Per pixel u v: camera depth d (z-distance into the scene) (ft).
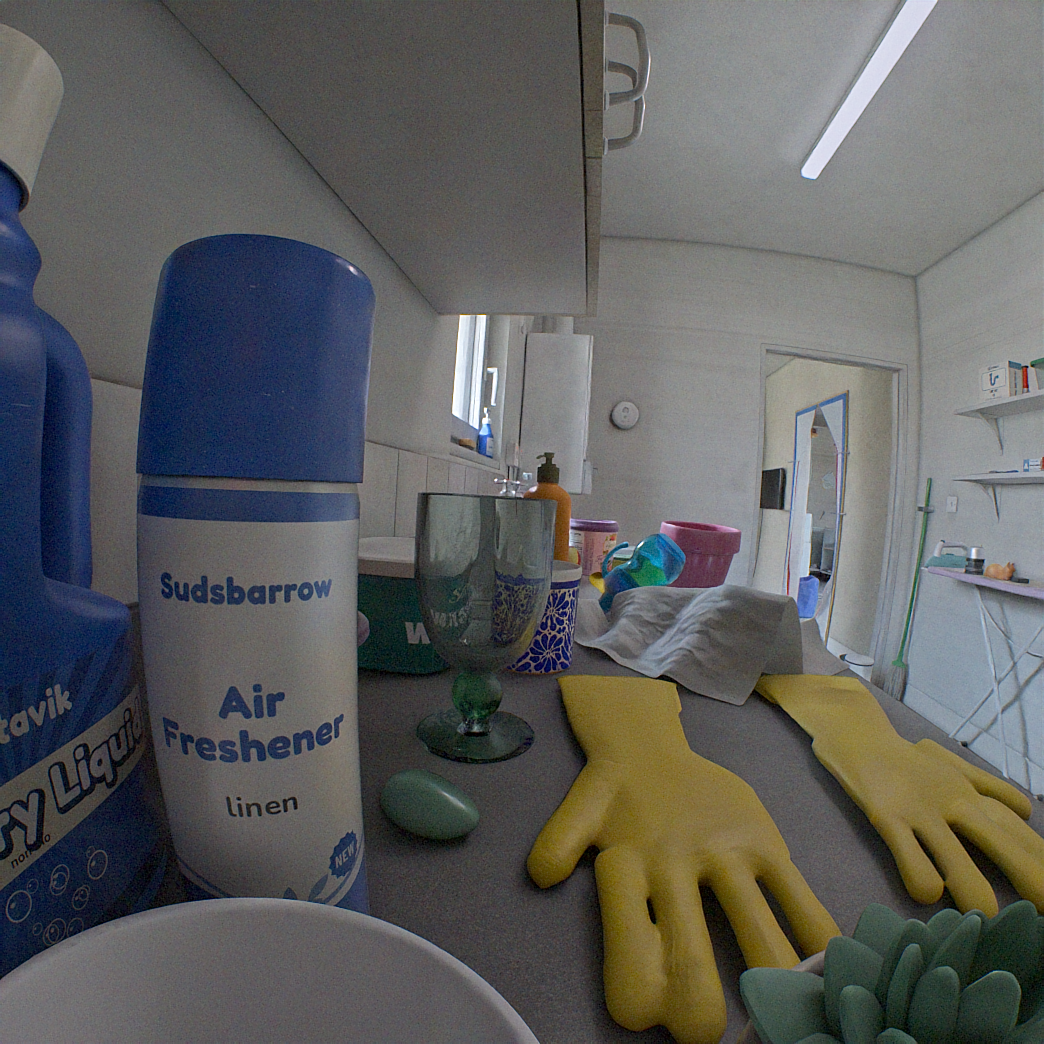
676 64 4.295
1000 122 3.536
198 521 0.284
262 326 0.285
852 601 10.606
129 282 0.859
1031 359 5.175
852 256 7.857
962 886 0.458
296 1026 0.270
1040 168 3.909
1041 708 4.683
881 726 0.966
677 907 0.494
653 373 8.840
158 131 0.807
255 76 0.974
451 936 0.494
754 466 8.709
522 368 6.933
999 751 5.270
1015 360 5.517
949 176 4.873
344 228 1.755
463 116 1.219
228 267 0.273
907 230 6.515
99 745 0.388
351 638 0.380
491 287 2.580
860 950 0.222
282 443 0.302
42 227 0.615
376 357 2.231
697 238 8.380
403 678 1.339
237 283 0.276
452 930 0.504
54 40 0.468
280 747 0.315
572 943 0.493
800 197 6.453
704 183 6.612
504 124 1.254
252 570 0.298
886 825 0.618
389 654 1.355
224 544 0.289
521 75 1.042
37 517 0.321
